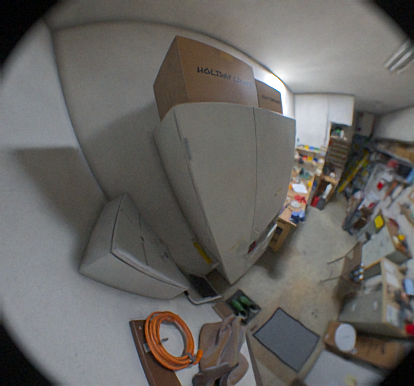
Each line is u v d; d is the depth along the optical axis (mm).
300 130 1569
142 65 193
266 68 590
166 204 630
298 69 448
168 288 294
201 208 286
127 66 156
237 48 341
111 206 293
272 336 459
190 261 1026
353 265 397
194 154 195
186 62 121
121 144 340
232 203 334
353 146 1796
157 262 305
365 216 895
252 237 635
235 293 1128
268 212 644
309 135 1459
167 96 231
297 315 573
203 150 203
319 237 1411
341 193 2065
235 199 336
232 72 200
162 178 555
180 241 821
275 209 754
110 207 288
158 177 537
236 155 265
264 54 372
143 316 144
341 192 2097
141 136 390
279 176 545
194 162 202
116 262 141
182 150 195
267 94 362
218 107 177
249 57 437
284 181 660
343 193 1950
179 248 844
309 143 1550
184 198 412
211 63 151
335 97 605
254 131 273
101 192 331
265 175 415
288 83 844
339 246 1042
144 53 155
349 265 518
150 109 352
